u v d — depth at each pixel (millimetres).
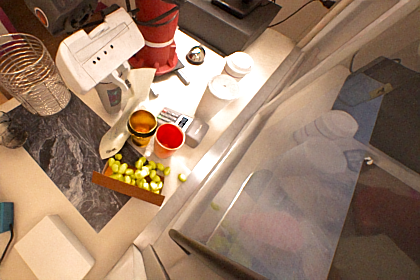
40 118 477
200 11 614
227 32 598
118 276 253
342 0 568
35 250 310
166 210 400
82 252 328
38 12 212
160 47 488
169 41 484
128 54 296
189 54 604
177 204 408
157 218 391
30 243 314
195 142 436
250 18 602
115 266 336
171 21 429
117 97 427
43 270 298
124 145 462
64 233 330
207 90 403
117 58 280
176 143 417
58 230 326
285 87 590
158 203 312
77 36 225
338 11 589
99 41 259
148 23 299
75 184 408
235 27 571
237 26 574
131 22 295
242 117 536
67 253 311
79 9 230
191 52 596
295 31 1129
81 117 489
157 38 460
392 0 506
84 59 245
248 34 559
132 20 297
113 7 283
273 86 607
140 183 374
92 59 251
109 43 269
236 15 592
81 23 264
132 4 1914
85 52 245
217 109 432
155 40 465
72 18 239
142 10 415
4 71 1738
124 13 285
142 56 526
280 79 626
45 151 437
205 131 444
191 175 442
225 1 596
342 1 569
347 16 567
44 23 224
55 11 206
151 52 501
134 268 224
